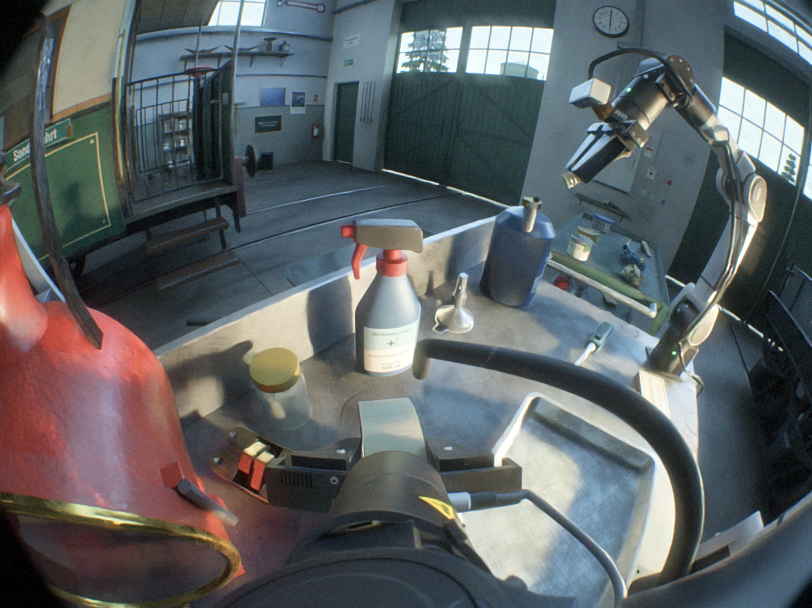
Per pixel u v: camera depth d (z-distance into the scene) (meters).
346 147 6.678
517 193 4.587
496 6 3.245
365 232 0.300
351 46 5.056
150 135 3.423
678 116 2.315
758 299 2.379
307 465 0.145
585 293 1.513
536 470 0.308
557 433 0.356
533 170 3.989
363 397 0.380
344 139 6.620
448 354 0.093
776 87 1.055
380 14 4.263
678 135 2.429
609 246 1.167
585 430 0.345
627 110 0.263
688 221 2.760
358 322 0.364
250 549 0.181
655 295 0.816
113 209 1.054
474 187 5.060
